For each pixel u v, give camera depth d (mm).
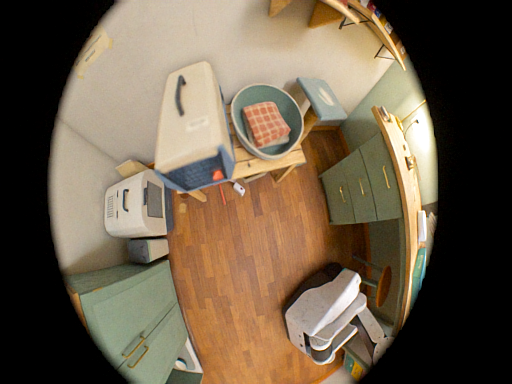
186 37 280
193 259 815
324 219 920
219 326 687
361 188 499
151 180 632
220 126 333
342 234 888
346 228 902
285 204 941
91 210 358
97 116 291
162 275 597
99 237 388
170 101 323
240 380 503
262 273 813
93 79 154
